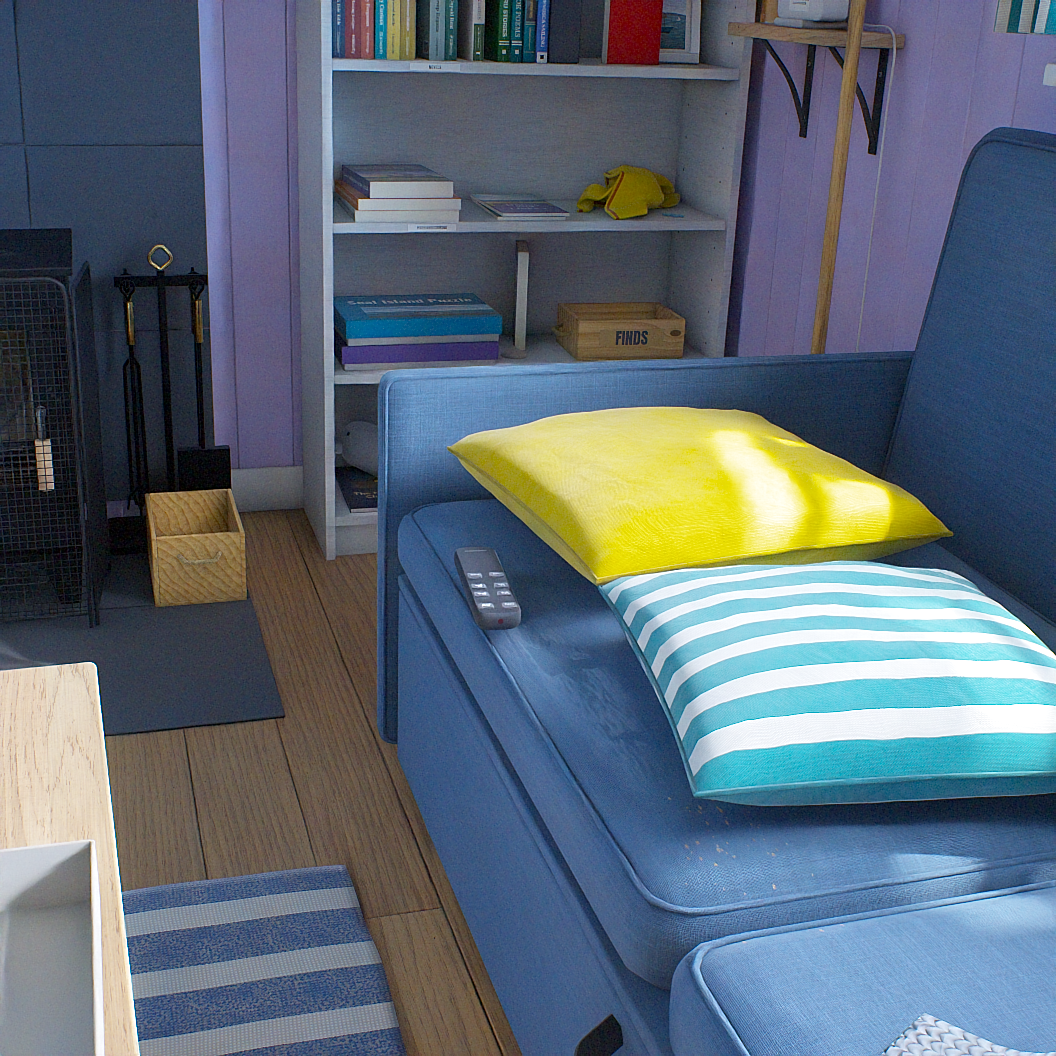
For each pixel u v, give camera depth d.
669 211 2.801
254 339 2.836
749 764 1.054
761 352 2.749
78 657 2.300
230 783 1.974
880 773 1.072
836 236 2.104
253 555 2.743
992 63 1.991
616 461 1.556
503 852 1.418
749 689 1.110
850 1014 0.907
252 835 1.858
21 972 0.903
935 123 2.135
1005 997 0.925
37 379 2.221
